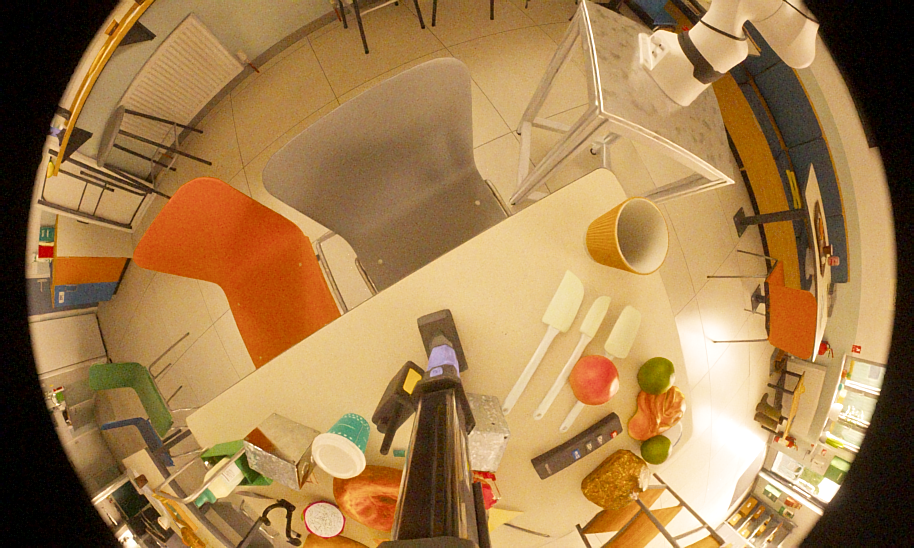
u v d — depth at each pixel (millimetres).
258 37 818
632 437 385
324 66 1065
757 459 1392
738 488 1391
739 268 1222
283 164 318
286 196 380
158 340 1025
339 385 377
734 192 1210
